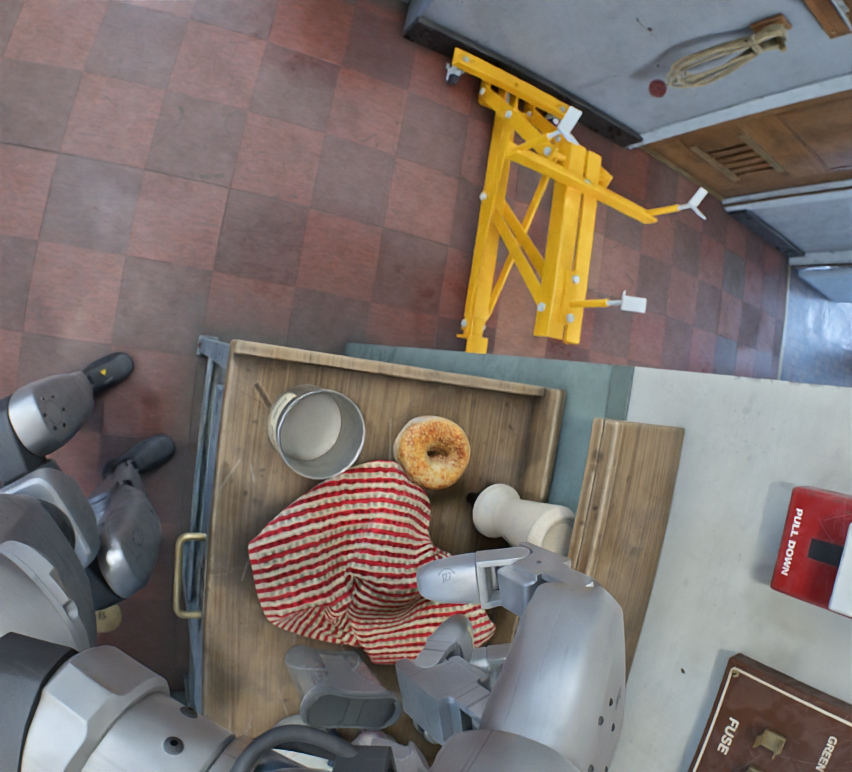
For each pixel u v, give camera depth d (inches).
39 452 21.88
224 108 48.81
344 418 22.12
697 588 18.25
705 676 17.00
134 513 27.80
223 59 48.01
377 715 20.03
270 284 53.20
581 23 50.34
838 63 43.18
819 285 114.37
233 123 49.47
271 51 50.36
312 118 53.51
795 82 49.39
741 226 96.65
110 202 44.47
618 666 7.02
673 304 85.92
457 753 5.16
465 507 26.38
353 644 23.34
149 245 46.82
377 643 23.38
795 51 44.15
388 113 57.78
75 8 39.65
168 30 44.75
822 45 41.52
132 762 4.06
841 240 91.56
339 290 56.98
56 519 19.46
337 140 55.17
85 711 4.11
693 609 18.19
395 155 58.72
